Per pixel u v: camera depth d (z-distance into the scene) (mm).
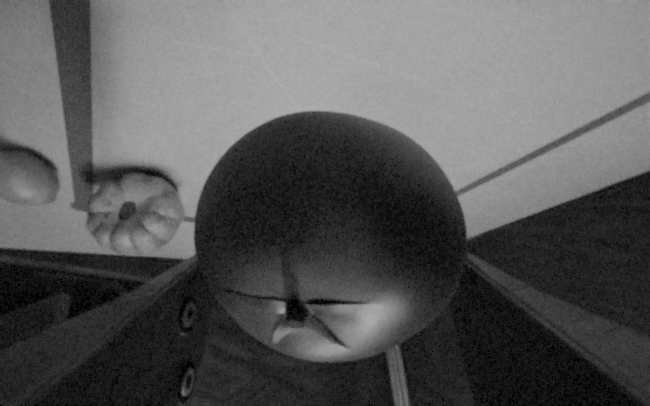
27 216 459
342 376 784
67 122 297
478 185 495
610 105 345
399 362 843
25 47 228
